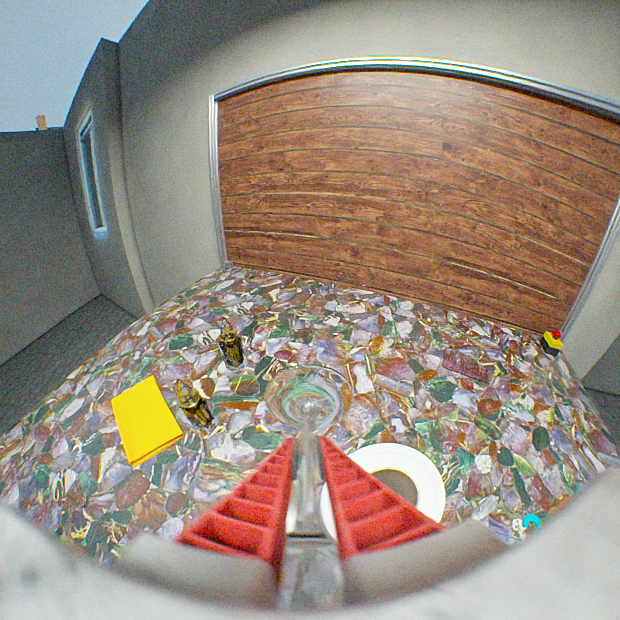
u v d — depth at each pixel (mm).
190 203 980
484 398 384
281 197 741
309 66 403
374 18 266
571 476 158
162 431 322
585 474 146
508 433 294
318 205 707
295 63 449
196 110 666
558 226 357
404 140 479
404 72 342
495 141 348
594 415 232
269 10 310
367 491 51
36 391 871
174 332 592
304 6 283
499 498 192
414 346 551
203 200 939
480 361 484
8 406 649
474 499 208
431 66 285
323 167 626
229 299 751
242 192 787
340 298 756
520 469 220
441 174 489
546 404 317
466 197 489
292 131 586
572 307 418
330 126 536
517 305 555
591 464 153
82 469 203
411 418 375
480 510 188
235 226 888
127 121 804
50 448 203
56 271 1590
